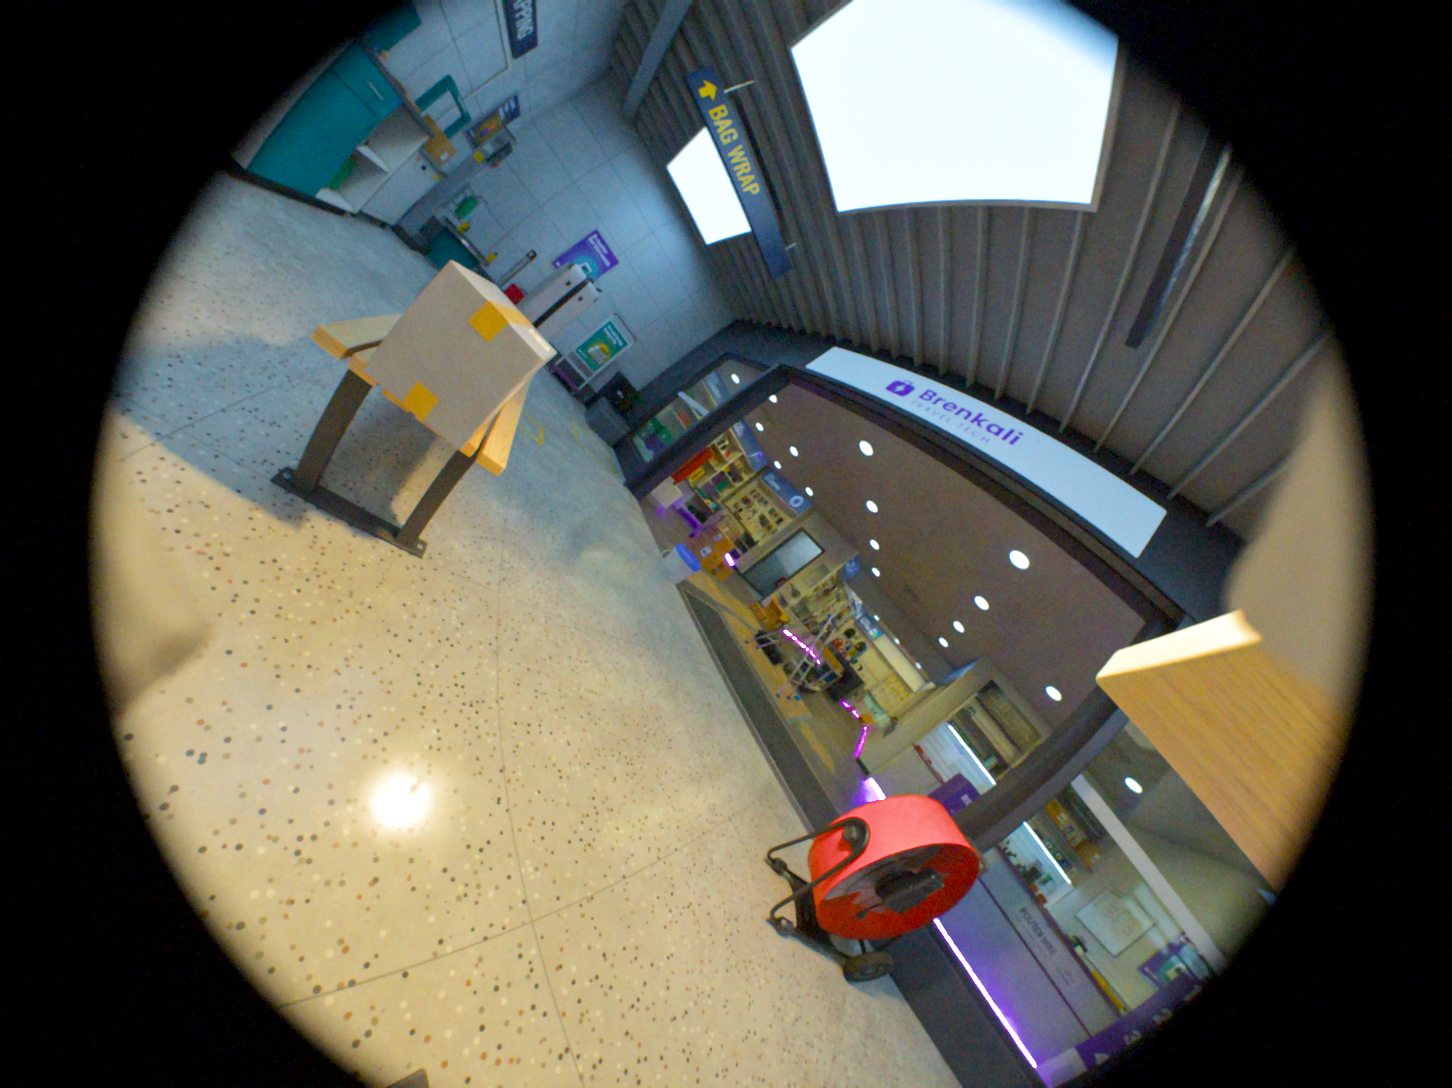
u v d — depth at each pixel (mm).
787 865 970
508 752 567
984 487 1864
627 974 354
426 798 354
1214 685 60
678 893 609
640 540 2675
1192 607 777
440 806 365
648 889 562
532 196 2424
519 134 1822
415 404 366
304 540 374
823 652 4317
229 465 252
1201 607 748
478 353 375
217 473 228
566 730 763
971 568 3050
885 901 687
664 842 725
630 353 4636
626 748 911
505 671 717
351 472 548
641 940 436
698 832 858
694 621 2468
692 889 650
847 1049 400
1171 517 960
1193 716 72
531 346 410
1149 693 98
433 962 183
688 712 1415
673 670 1597
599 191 2726
